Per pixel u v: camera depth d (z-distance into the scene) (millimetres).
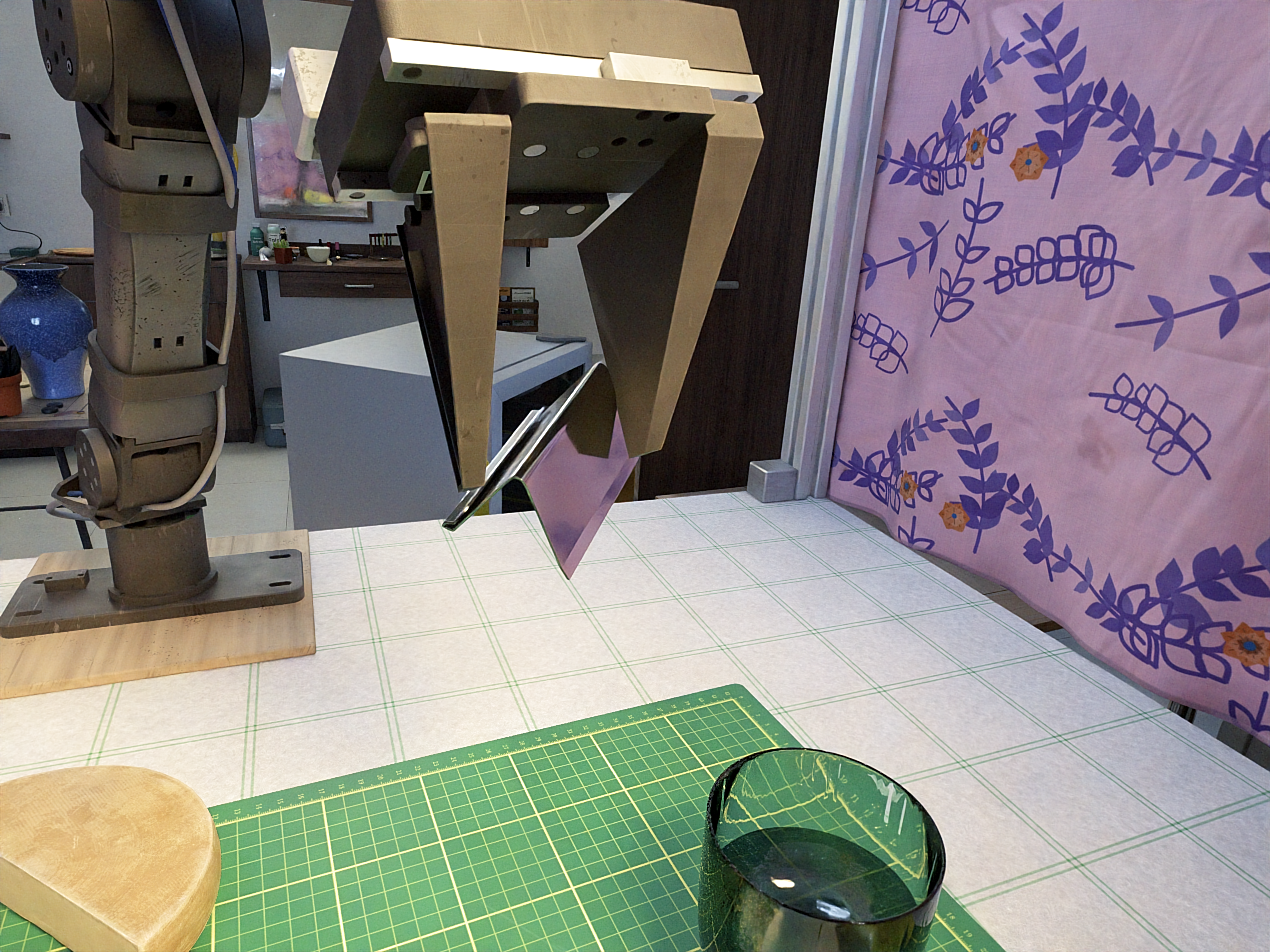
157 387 484
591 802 428
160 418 497
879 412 824
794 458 871
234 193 440
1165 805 456
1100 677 578
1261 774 487
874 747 490
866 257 808
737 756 470
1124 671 583
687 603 646
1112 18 567
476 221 182
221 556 635
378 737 472
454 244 182
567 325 5416
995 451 693
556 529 229
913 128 745
